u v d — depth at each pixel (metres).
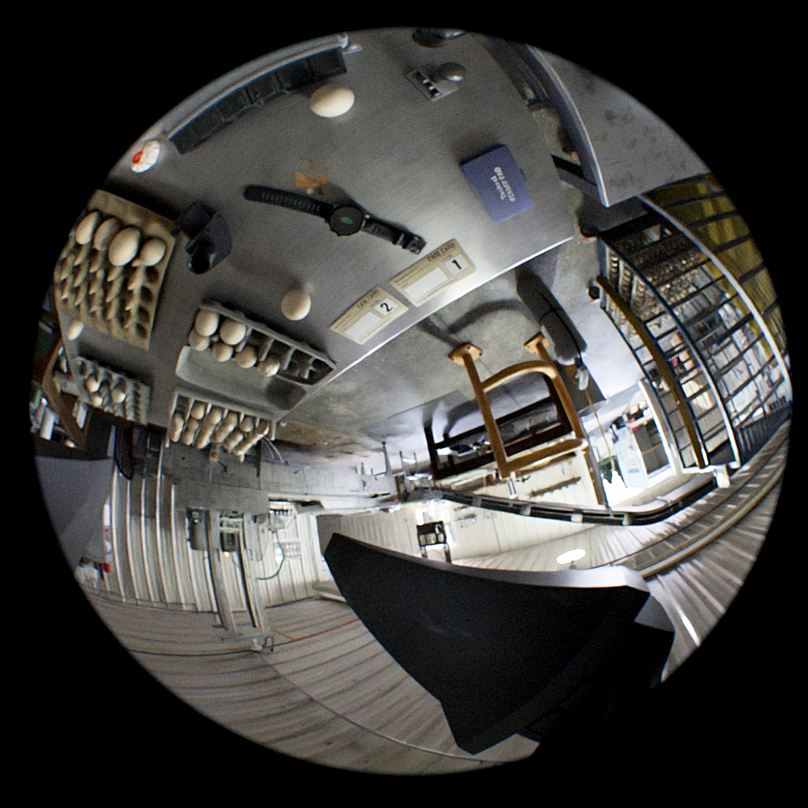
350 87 0.095
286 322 0.394
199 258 0.196
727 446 0.584
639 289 0.826
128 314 0.213
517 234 0.309
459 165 0.207
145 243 0.147
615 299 1.098
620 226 0.803
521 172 0.205
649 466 7.279
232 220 0.205
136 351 0.305
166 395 0.460
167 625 0.842
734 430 0.357
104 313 0.185
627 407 5.543
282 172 0.175
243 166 0.148
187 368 0.372
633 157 0.120
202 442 0.616
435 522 3.764
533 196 0.245
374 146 0.175
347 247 0.298
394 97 0.116
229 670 0.644
